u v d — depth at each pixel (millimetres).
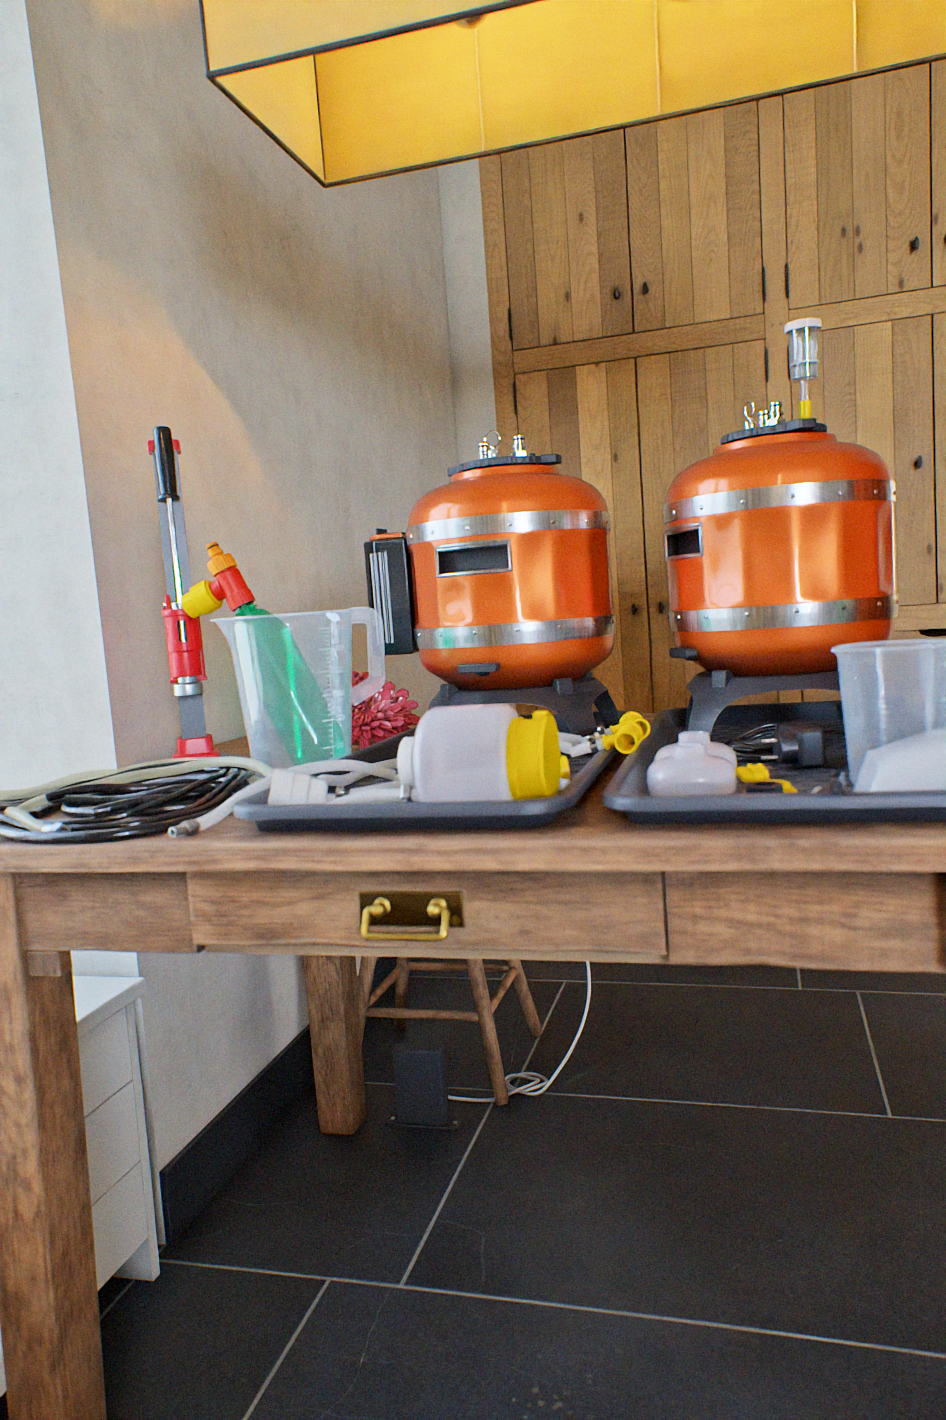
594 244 3320
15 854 1044
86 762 1596
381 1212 1698
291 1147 1926
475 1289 1494
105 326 1609
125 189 1681
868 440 3173
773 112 3140
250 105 1328
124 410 1646
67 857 1028
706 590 1294
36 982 1118
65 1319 1155
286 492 2201
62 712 1597
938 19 1319
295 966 2146
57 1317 1142
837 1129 1854
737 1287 1461
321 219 2456
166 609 1437
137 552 1661
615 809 1012
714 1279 1480
